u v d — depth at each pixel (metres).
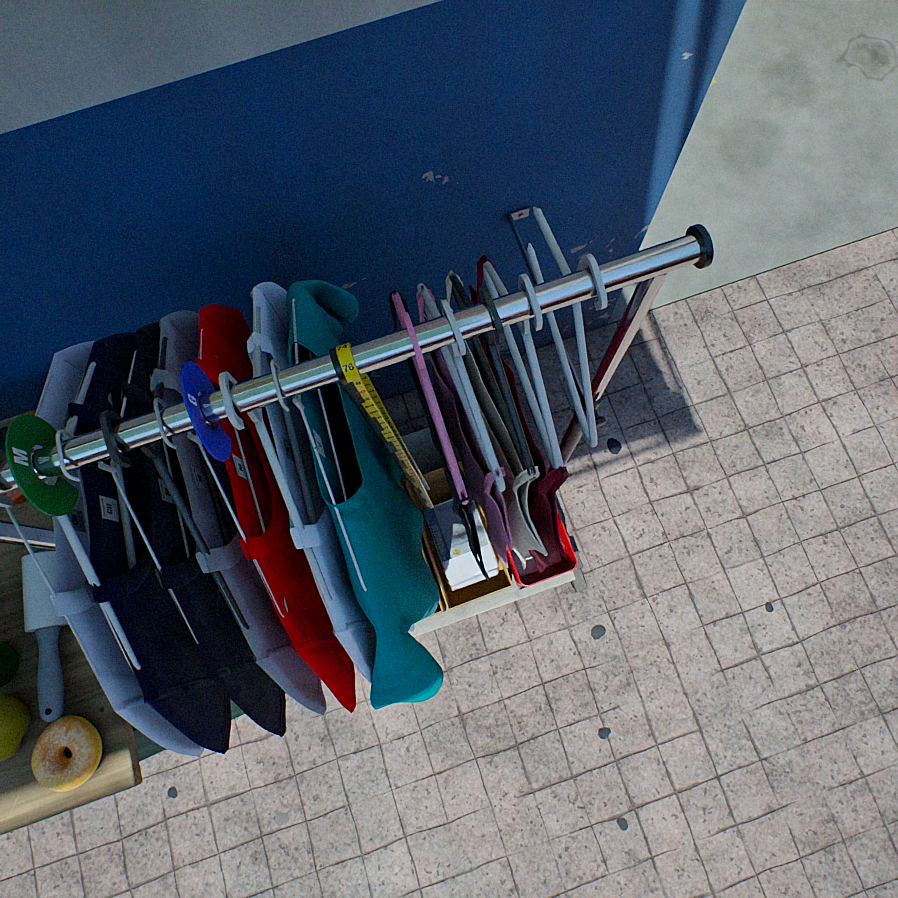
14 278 0.874
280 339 0.795
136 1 0.594
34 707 0.896
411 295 1.287
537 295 0.537
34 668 0.910
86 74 0.643
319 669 0.689
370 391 0.667
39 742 0.855
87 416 0.664
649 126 1.030
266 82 0.720
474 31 0.749
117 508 0.698
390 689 0.750
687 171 1.948
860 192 1.911
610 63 0.870
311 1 0.650
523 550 1.037
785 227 1.890
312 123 0.796
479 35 0.757
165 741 0.712
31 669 0.909
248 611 0.654
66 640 0.918
